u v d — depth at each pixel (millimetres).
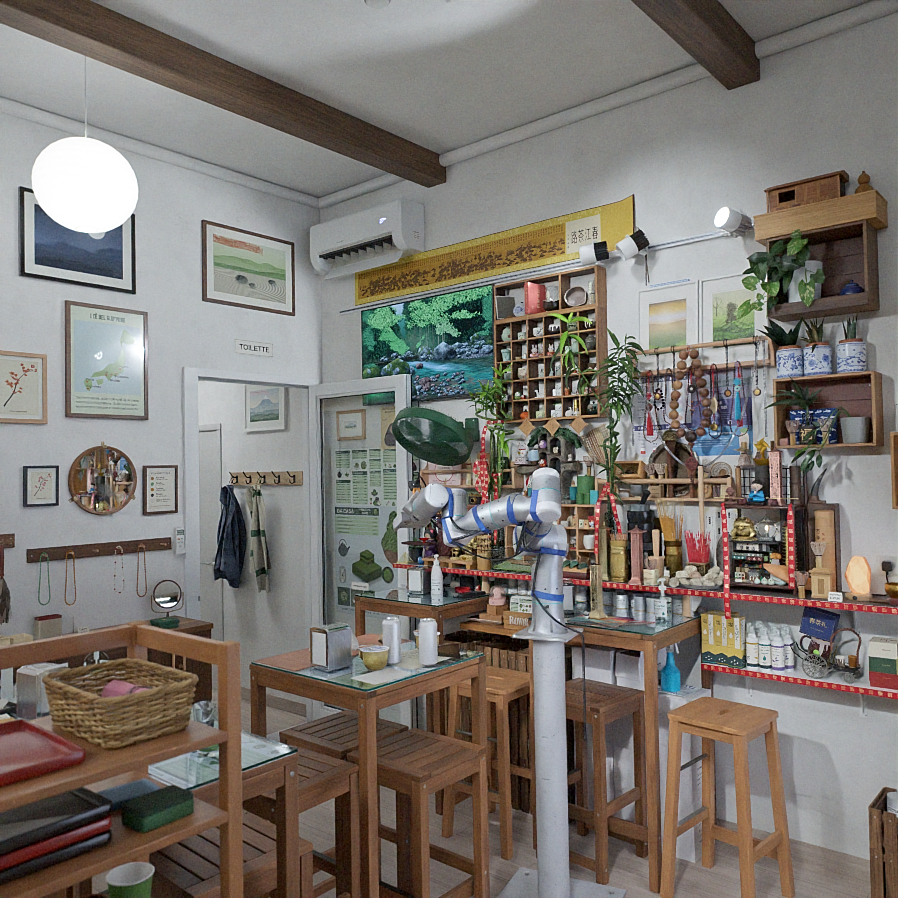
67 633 4181
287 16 3321
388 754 2837
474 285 4673
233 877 1296
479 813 2865
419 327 4894
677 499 3776
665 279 3916
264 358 5203
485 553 4356
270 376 5204
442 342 4771
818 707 3443
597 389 4042
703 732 3136
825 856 3412
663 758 3586
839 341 3313
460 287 4741
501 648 4397
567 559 4056
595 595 3616
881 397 3274
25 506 4024
